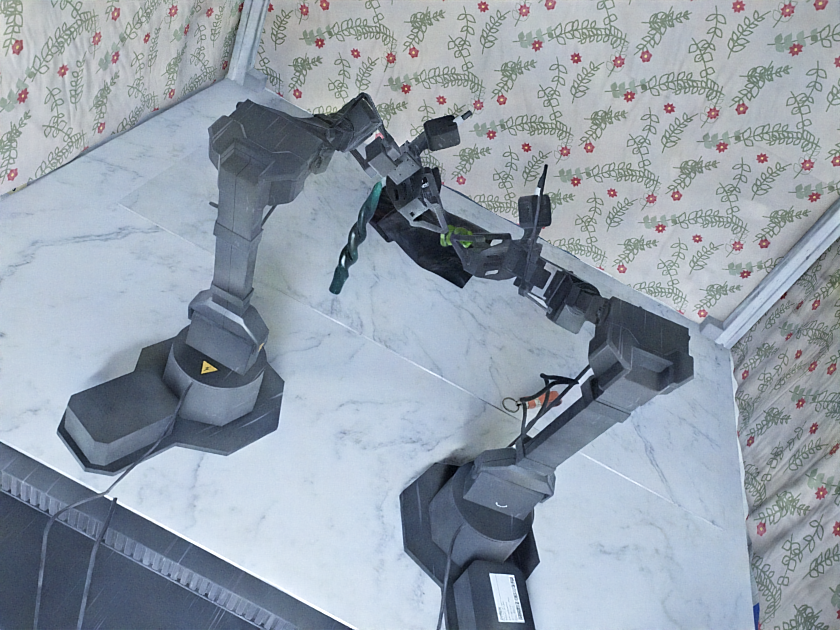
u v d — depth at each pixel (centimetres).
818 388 126.3
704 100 142.7
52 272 104.7
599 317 72.7
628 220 161.2
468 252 104.5
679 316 168.9
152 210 122.5
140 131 137.6
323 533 91.7
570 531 108.2
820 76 135.3
